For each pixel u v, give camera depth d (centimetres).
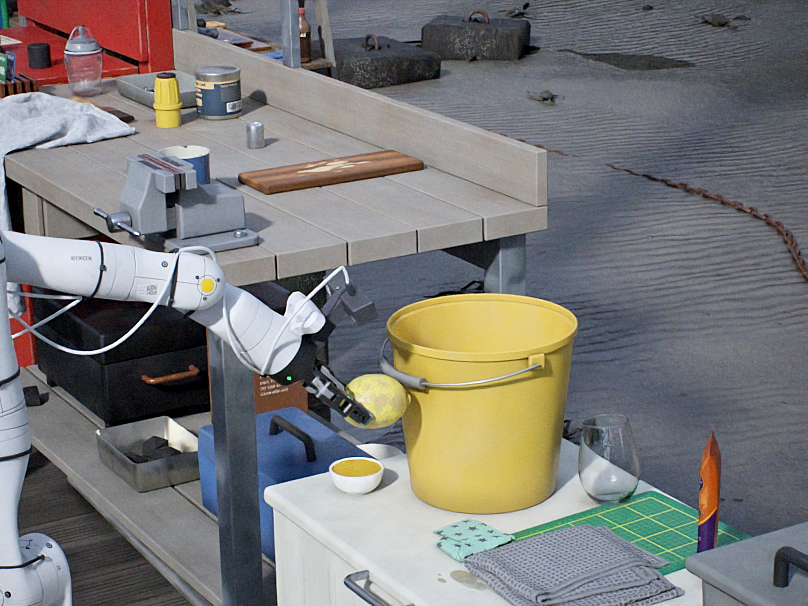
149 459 373.9
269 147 358.6
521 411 274.6
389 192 326.0
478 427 274.5
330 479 293.6
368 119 357.9
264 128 374.0
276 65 386.6
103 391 382.5
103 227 319.6
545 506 282.5
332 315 264.3
